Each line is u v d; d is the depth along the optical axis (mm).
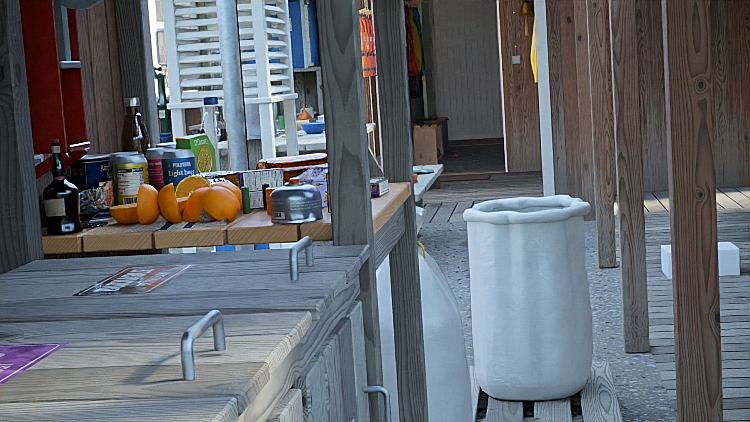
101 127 2667
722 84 9685
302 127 7317
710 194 2692
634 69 4533
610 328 5112
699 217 2701
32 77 2213
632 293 4635
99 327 1474
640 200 4589
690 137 2682
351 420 1858
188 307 1566
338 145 2025
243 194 2325
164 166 2472
